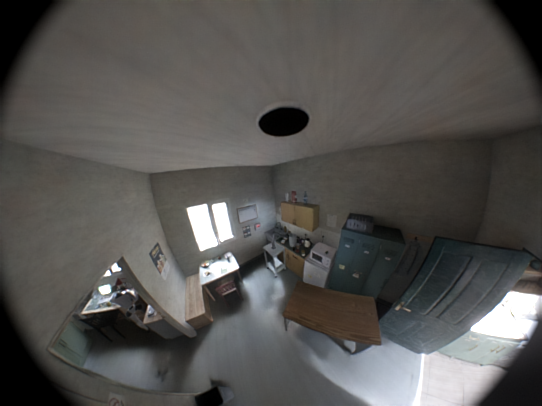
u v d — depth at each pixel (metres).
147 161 0.737
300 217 2.182
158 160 0.830
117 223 0.457
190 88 0.233
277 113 0.463
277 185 3.105
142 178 1.015
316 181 2.034
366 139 0.873
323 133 0.835
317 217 2.056
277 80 0.284
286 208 2.510
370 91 0.264
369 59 0.131
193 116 0.401
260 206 3.005
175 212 1.612
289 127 0.589
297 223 2.285
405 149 0.752
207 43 0.106
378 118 0.451
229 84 0.273
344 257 1.310
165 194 1.471
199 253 1.926
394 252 0.738
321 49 0.147
